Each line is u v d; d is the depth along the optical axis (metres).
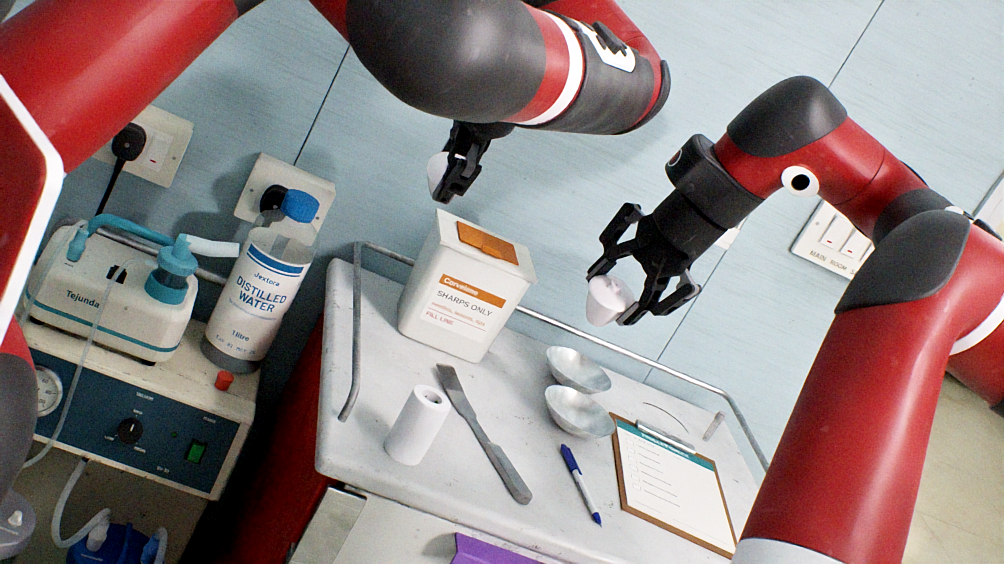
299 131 1.590
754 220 1.704
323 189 1.589
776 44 1.595
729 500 1.560
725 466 1.648
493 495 1.290
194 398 1.476
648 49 1.155
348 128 1.593
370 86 1.572
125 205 1.613
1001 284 0.891
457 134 1.353
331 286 1.559
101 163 1.585
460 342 1.528
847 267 1.735
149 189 1.606
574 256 1.703
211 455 1.490
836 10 1.582
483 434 1.392
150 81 0.830
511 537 1.270
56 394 1.429
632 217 1.408
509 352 1.635
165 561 1.622
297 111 1.578
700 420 1.748
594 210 1.675
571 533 1.299
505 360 1.606
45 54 0.790
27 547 1.593
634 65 1.036
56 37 0.792
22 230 0.511
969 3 1.593
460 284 1.488
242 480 1.732
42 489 1.557
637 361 1.787
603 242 1.423
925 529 4.517
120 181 1.598
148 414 1.464
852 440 0.818
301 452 1.409
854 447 0.816
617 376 1.743
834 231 1.703
